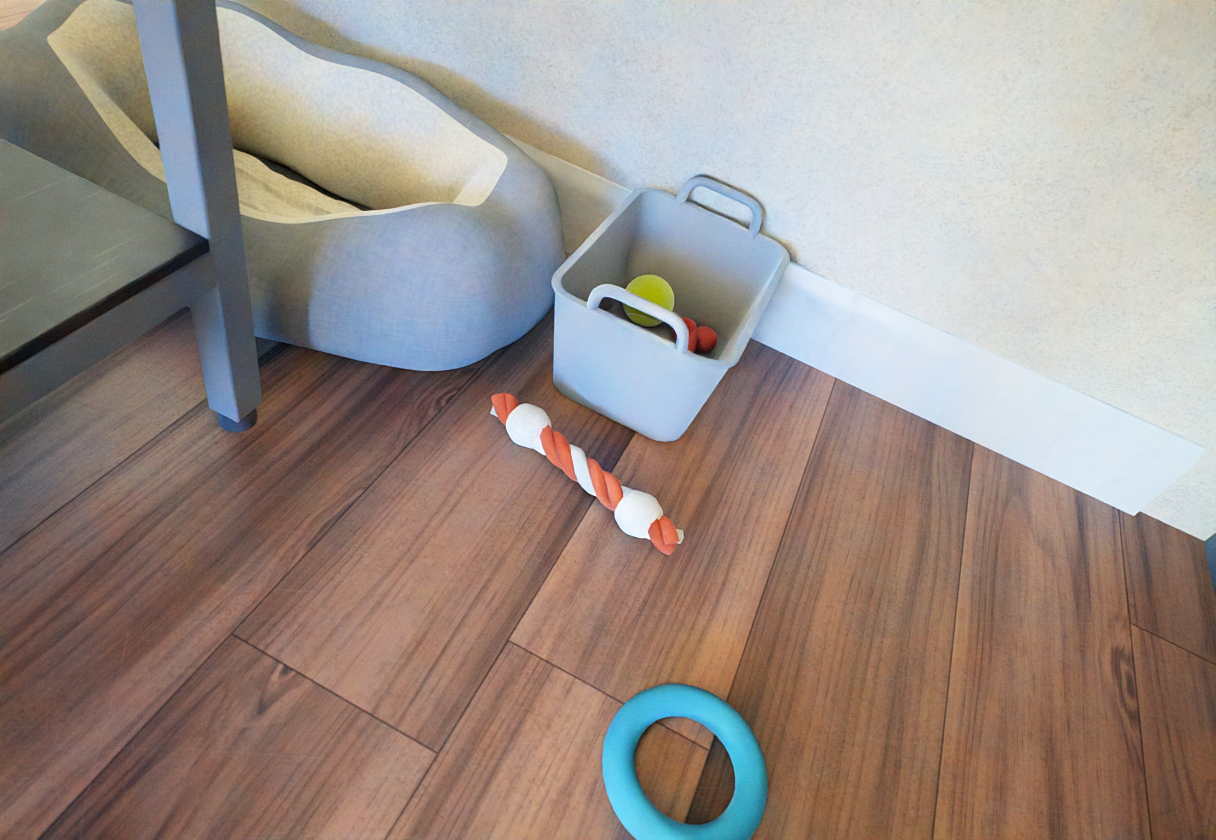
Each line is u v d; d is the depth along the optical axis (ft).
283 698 1.946
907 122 2.711
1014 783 2.241
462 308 2.493
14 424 2.307
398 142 3.037
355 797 1.830
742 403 3.124
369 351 2.606
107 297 1.724
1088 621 2.739
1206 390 2.835
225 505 2.281
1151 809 2.284
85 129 2.635
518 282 2.619
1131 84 2.389
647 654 2.259
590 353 2.676
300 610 2.113
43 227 1.827
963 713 2.364
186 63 1.638
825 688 2.315
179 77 1.656
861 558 2.700
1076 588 2.837
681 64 2.908
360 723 1.947
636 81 3.016
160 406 2.470
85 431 2.346
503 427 2.741
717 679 2.255
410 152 3.026
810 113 2.824
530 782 1.942
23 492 2.166
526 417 2.599
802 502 2.821
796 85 2.787
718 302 3.296
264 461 2.417
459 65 3.286
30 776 1.713
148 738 1.817
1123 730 2.454
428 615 2.188
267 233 2.550
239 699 1.921
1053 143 2.568
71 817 1.679
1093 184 2.591
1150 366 2.865
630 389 2.712
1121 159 2.517
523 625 2.233
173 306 1.923
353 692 1.995
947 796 2.167
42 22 2.782
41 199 1.892
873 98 2.709
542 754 1.996
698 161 3.107
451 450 2.616
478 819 1.857
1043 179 2.643
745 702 2.225
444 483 2.516
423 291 2.443
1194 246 2.578
